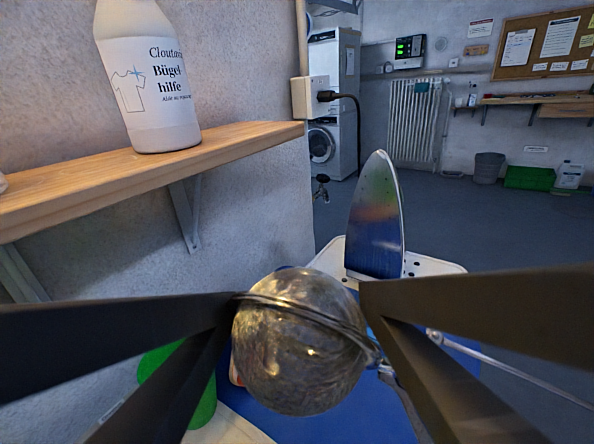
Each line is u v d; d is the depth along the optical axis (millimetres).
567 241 2033
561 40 2516
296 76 604
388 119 3574
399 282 63
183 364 66
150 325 50
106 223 347
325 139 3357
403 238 490
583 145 2732
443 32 2988
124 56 243
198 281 492
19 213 178
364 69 3619
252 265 615
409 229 2379
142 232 388
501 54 2788
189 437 328
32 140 277
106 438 51
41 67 272
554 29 2513
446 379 56
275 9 510
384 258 509
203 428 335
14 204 179
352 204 499
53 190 200
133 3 237
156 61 252
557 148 2852
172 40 262
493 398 52
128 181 228
